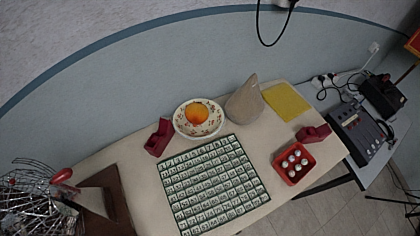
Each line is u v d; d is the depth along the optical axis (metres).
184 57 0.354
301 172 0.437
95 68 0.259
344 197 1.171
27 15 0.099
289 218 1.125
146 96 0.406
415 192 1.020
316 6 0.318
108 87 0.316
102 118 0.382
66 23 0.153
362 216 1.089
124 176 0.438
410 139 0.967
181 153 0.466
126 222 0.366
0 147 0.217
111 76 0.297
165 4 0.217
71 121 0.325
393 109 0.539
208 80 0.466
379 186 1.193
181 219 0.386
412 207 1.058
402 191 1.152
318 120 0.520
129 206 0.403
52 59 0.185
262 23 0.339
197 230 0.375
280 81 0.602
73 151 0.409
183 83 0.431
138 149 0.474
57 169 0.420
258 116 0.494
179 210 0.395
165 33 0.274
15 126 0.219
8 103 0.174
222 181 0.426
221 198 0.408
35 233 0.252
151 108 0.455
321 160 0.455
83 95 0.292
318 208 1.145
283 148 0.472
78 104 0.301
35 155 0.318
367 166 0.507
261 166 0.449
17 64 0.142
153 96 0.419
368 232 1.024
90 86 0.285
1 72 0.127
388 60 0.874
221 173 0.430
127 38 0.244
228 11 0.280
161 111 0.489
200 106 0.431
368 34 0.513
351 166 0.509
